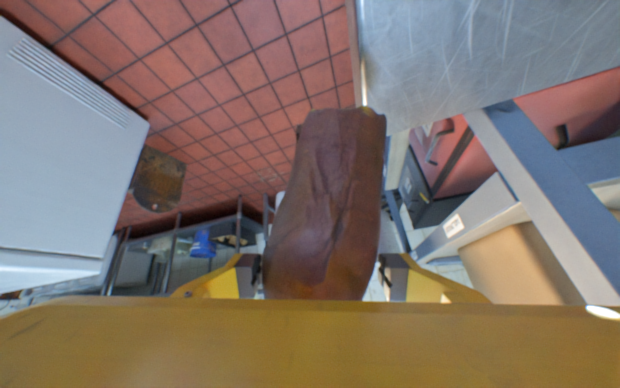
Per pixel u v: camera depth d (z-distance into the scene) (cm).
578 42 12.9
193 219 249.1
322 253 8.7
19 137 63.3
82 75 83.8
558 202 19.2
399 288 9.1
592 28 12.2
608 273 16.3
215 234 195.5
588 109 33.0
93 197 77.8
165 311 5.7
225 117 116.2
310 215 9.4
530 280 31.9
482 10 10.9
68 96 77.6
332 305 5.7
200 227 204.5
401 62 13.0
